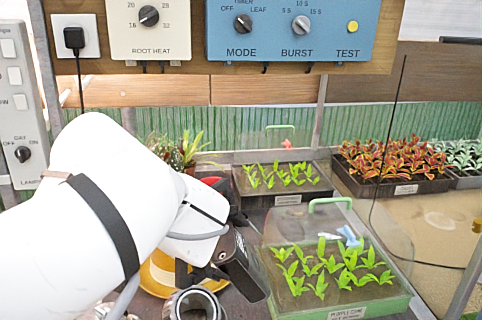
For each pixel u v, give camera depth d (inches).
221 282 33.23
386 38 33.06
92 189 8.92
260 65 31.87
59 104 29.99
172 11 26.84
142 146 15.13
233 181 48.57
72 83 45.66
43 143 30.26
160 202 10.99
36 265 7.53
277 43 29.29
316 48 30.13
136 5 26.16
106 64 29.29
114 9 25.97
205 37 28.92
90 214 8.58
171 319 26.45
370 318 30.55
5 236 7.49
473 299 32.91
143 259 9.81
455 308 27.67
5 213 7.91
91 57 28.50
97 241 8.47
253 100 51.59
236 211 21.45
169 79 47.90
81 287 8.12
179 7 26.81
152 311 30.20
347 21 29.61
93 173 9.39
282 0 27.85
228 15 27.57
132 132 52.18
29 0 25.68
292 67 32.54
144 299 31.28
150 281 32.97
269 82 50.85
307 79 51.79
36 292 7.48
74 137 13.32
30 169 30.76
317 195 45.08
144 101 48.57
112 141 13.43
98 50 28.35
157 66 30.17
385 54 33.77
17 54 26.49
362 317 30.27
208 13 27.22
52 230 7.92
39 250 7.63
